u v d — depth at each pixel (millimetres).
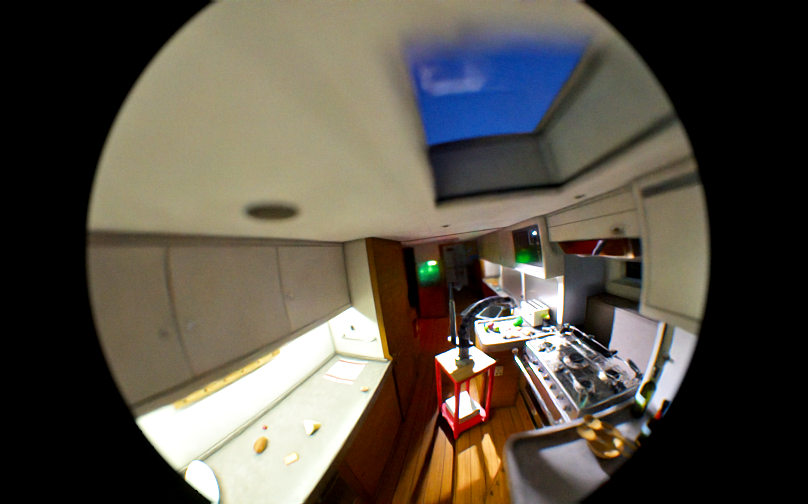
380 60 81
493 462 575
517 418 903
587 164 293
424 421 1176
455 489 443
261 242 635
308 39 51
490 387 997
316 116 134
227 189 205
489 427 922
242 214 331
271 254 686
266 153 164
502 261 2092
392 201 488
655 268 185
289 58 60
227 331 408
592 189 398
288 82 83
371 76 96
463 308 4322
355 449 526
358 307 1305
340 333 1376
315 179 275
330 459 369
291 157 192
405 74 285
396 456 803
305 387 884
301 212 439
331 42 59
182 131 67
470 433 920
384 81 103
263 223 449
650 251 206
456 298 5358
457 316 3865
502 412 1039
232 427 359
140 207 101
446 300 4025
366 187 358
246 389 545
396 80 104
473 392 1441
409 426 1134
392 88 112
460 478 522
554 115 357
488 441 782
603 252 504
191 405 245
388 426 925
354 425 586
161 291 212
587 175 306
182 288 282
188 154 96
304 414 635
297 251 859
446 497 395
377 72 93
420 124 494
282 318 682
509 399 1089
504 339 1211
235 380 511
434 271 4002
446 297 4025
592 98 174
